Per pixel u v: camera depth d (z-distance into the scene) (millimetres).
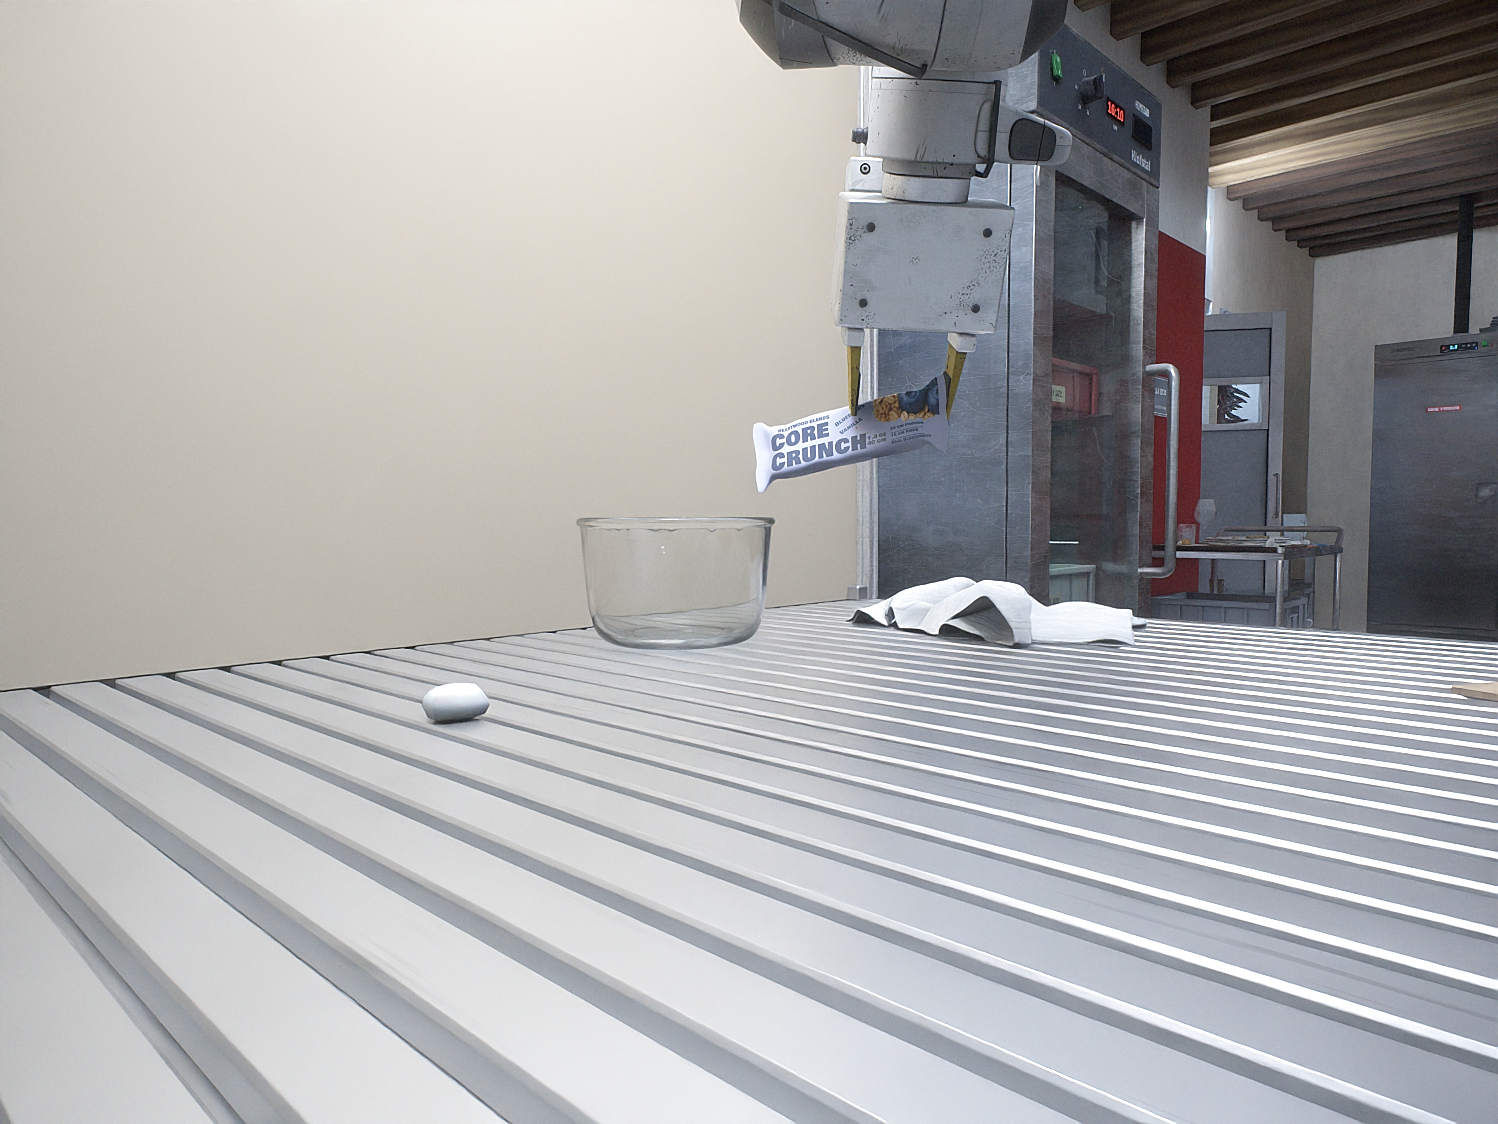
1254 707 521
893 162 635
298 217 707
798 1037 193
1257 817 333
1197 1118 168
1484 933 246
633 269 933
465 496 810
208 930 247
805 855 296
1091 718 494
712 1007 205
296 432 710
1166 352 3981
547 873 294
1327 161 4733
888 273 652
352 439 740
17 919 256
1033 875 279
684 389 986
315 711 522
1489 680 605
